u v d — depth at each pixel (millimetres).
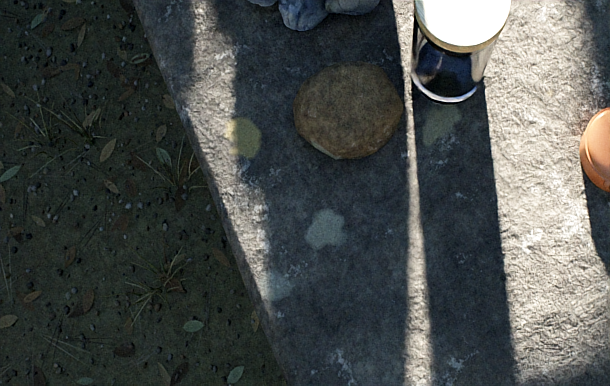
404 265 676
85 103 1554
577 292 658
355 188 700
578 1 742
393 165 704
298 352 658
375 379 648
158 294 1404
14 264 1465
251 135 722
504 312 657
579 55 725
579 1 742
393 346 655
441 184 696
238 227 695
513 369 643
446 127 712
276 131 722
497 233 678
